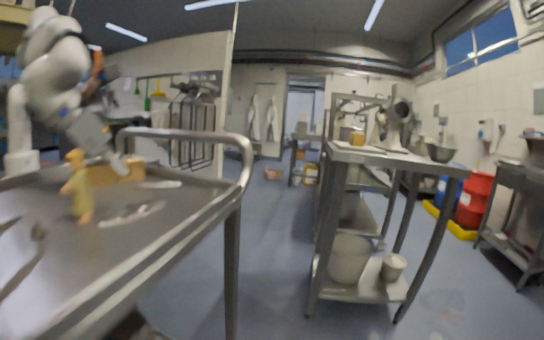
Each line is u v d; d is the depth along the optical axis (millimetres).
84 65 218
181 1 3261
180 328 747
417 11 2494
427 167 609
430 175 3154
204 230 245
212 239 1590
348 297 801
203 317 841
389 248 1527
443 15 2248
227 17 4095
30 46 171
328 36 4397
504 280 762
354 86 4425
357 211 1919
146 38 4961
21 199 193
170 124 1788
